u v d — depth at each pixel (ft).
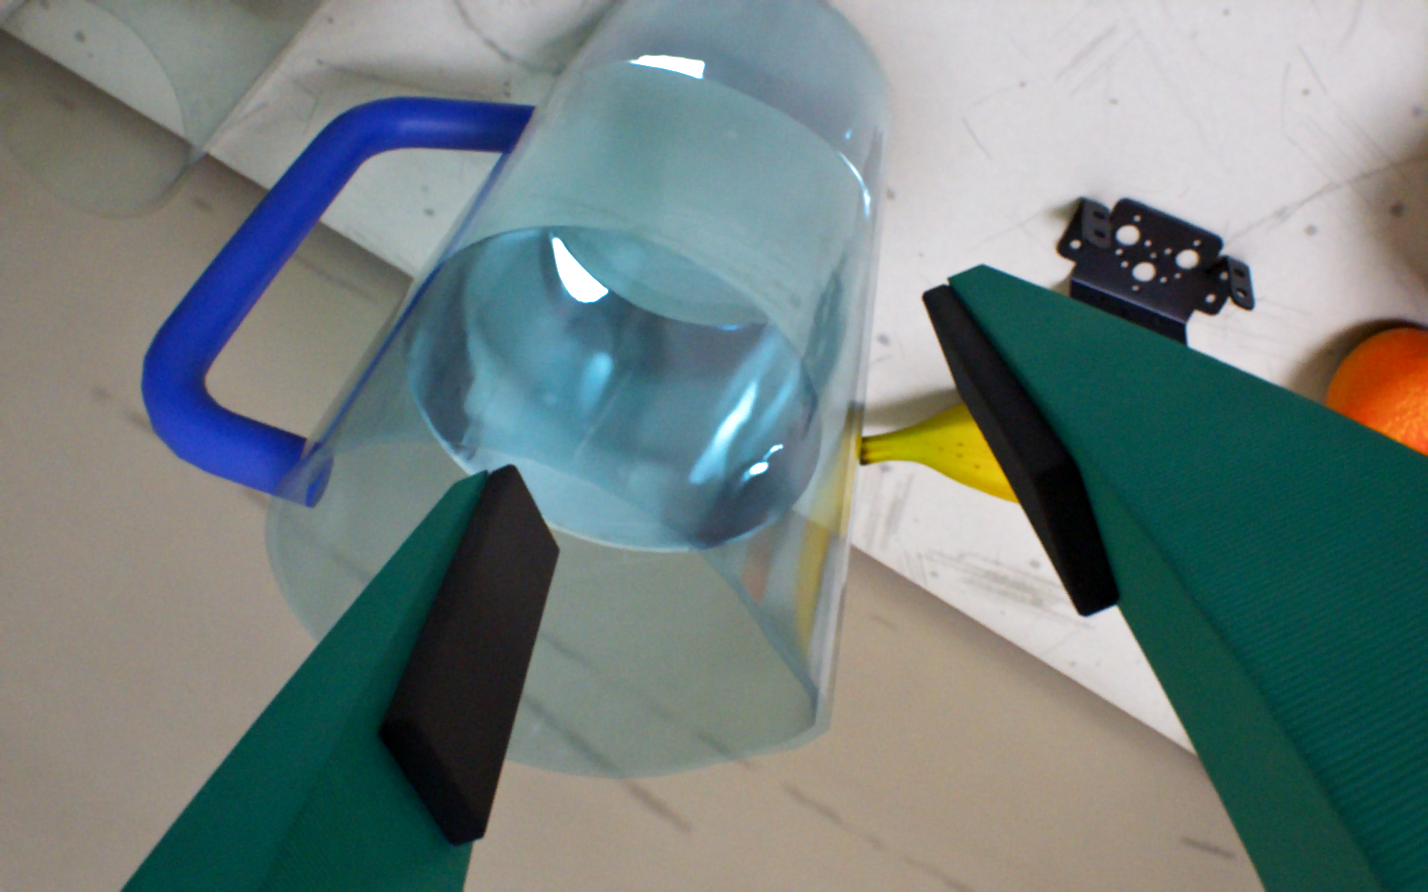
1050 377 0.183
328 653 0.208
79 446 1.208
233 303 0.911
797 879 1.392
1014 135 1.185
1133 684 1.730
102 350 1.278
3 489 1.136
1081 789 1.706
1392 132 1.055
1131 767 1.787
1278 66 1.050
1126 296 1.274
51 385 1.223
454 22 1.241
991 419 0.200
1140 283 1.258
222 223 1.450
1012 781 1.645
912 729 1.602
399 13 1.246
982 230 1.273
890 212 1.286
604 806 1.319
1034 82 1.139
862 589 1.687
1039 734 1.720
